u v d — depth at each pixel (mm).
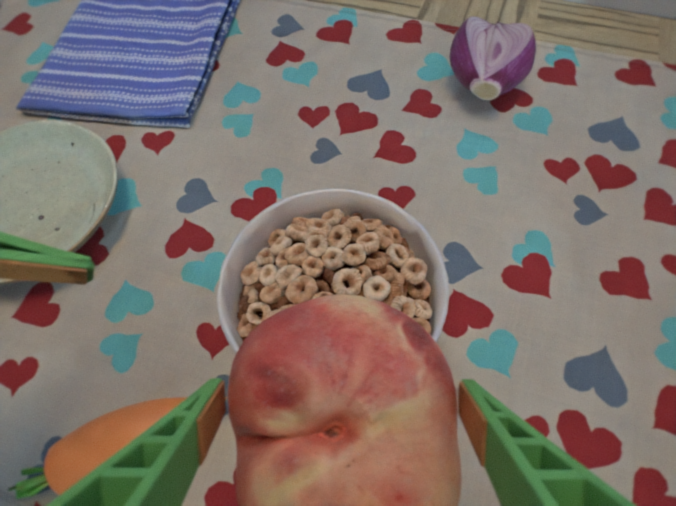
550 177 407
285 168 421
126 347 352
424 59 475
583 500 111
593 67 463
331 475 146
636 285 360
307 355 153
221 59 486
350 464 147
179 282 375
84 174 408
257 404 152
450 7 511
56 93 457
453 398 166
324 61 479
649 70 459
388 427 149
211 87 468
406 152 424
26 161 415
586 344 341
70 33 493
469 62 402
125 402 334
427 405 153
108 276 379
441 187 406
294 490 146
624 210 390
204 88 461
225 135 440
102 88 457
